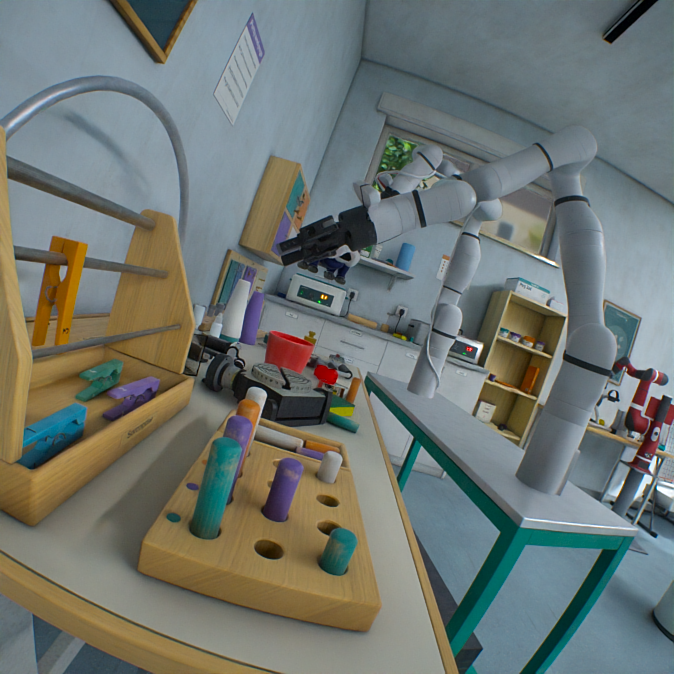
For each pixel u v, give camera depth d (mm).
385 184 1098
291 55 1325
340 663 184
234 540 229
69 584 168
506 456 816
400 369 2594
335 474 365
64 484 223
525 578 1583
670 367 3065
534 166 635
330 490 346
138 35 531
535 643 1118
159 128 748
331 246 651
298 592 204
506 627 1196
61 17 369
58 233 574
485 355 2783
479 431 1003
